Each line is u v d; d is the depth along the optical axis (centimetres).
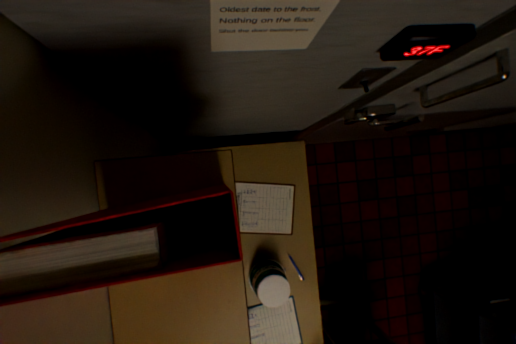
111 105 59.8
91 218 23.1
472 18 38.5
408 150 209.4
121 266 22.3
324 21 35.5
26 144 31.8
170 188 49.7
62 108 40.2
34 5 27.4
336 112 92.9
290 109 83.6
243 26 34.8
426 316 212.7
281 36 38.3
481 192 217.7
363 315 167.5
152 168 49.3
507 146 220.4
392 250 208.6
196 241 31.3
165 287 49.7
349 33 39.4
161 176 49.5
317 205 201.0
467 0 33.9
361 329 206.1
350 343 205.1
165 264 23.7
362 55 47.8
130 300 49.0
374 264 206.9
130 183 48.8
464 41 40.8
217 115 82.2
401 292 209.8
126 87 52.1
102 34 33.6
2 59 29.4
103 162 48.2
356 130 145.0
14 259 21.3
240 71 49.7
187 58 42.4
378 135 181.5
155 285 49.5
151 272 22.2
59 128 38.9
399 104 90.7
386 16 35.8
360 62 50.9
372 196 206.1
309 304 122.8
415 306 211.5
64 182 38.8
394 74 59.8
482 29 41.3
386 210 207.6
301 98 72.2
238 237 22.2
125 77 47.4
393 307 209.2
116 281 21.2
